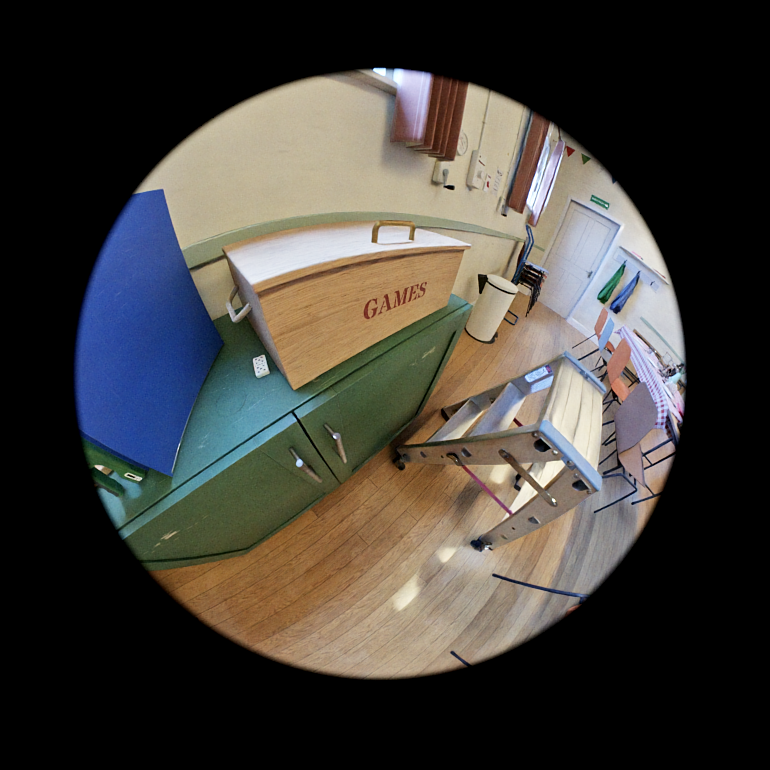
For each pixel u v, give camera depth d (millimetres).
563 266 2243
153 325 152
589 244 1688
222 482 201
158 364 165
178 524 159
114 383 94
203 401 249
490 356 1598
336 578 558
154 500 131
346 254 196
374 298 288
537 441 317
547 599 390
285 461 300
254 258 191
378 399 458
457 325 536
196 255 276
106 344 83
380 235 296
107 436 77
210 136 124
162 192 98
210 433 218
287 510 517
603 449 990
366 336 336
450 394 1281
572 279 2234
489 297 1419
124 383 108
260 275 150
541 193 1336
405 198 578
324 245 225
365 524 741
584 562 468
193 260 277
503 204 1029
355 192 452
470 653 274
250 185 266
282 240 257
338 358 318
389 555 650
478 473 929
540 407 1261
